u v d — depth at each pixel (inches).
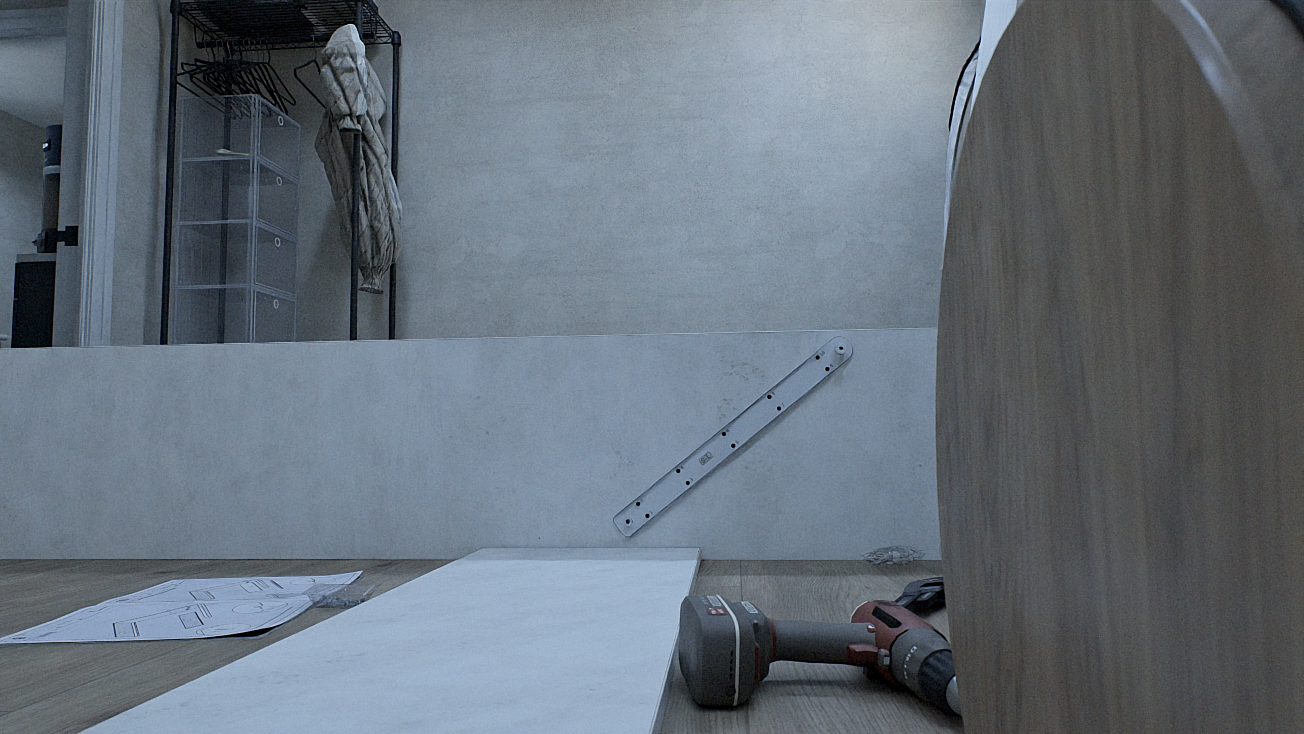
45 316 116.39
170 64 124.61
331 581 51.29
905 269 128.37
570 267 132.93
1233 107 6.99
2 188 219.57
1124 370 9.23
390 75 138.15
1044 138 11.84
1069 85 10.78
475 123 136.21
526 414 61.01
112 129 116.15
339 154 122.11
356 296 119.46
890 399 58.85
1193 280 7.65
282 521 61.94
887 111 130.55
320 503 61.80
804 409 59.31
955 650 18.89
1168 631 8.30
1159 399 8.39
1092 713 10.42
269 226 126.47
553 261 133.25
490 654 30.64
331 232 136.85
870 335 59.33
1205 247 7.42
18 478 64.01
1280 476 6.37
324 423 62.27
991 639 15.53
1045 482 12.12
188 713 24.41
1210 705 7.50
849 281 128.96
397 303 134.92
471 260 134.43
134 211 121.02
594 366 60.86
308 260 136.81
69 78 114.85
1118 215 9.31
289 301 131.55
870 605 31.37
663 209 132.38
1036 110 12.18
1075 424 10.82
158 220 126.06
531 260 133.57
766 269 130.21
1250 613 6.82
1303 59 7.17
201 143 136.68
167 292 121.97
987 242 15.21
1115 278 9.43
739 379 59.88
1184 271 7.82
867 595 45.42
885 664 28.03
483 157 135.63
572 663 29.30
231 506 62.37
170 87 124.25
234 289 123.16
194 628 38.85
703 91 133.35
